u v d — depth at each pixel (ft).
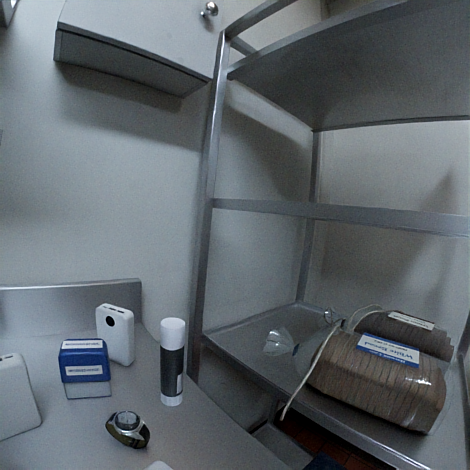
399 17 0.711
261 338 1.844
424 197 2.368
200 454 0.606
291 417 3.603
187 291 1.907
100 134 1.306
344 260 3.249
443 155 2.143
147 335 1.393
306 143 2.834
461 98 1.103
